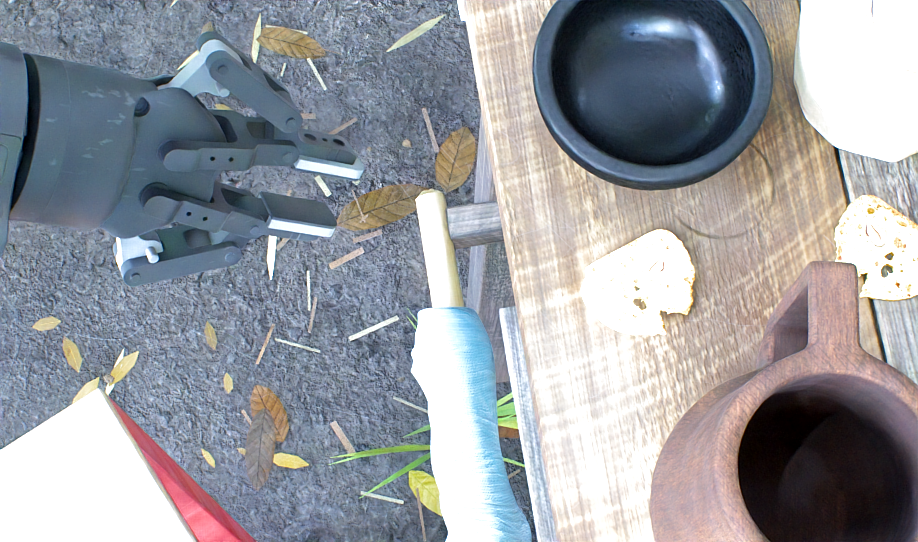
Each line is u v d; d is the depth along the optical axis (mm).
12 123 672
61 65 705
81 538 820
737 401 682
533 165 892
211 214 762
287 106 746
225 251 785
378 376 1725
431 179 1786
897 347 867
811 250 881
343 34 1832
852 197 890
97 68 720
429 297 1749
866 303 873
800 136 899
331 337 1736
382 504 1687
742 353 865
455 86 1816
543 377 860
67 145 689
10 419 1706
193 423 1708
